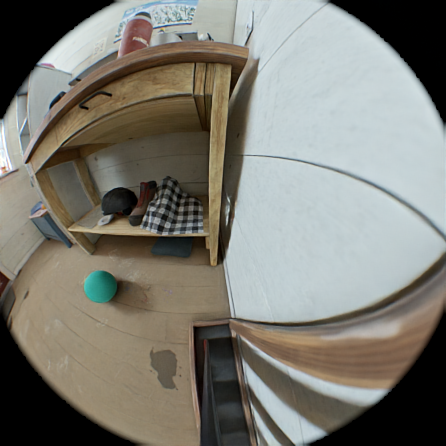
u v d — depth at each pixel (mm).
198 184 658
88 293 156
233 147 315
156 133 348
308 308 54
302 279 71
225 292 433
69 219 245
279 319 86
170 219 394
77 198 327
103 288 219
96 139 157
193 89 113
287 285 89
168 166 546
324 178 52
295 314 65
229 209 424
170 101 121
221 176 245
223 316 334
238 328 167
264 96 92
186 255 567
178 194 474
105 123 104
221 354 182
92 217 357
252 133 161
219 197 284
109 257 450
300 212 81
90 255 397
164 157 505
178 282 448
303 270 72
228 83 105
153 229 332
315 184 61
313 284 57
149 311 293
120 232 318
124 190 387
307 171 67
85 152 256
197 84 102
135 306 288
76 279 216
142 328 219
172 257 572
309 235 70
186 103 140
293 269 85
